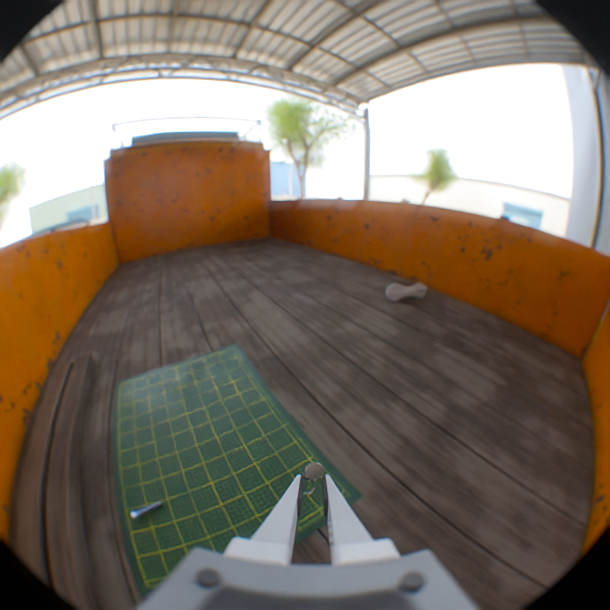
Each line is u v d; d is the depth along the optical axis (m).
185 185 2.034
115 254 1.792
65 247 0.748
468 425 0.385
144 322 0.837
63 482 0.160
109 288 1.244
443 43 1.261
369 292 1.145
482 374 0.533
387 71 2.406
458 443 0.349
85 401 0.394
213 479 0.309
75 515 0.126
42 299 0.507
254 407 0.488
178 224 2.171
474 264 0.937
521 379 0.471
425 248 1.180
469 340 0.708
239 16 1.129
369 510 0.258
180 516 0.225
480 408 0.421
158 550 0.152
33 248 0.451
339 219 1.749
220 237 2.530
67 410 0.315
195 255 2.015
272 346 0.722
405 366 0.613
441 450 0.345
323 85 2.940
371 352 0.686
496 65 1.142
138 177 1.689
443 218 1.021
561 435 0.238
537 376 0.459
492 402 0.427
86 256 1.045
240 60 2.003
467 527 0.173
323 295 1.106
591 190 1.166
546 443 0.247
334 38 1.694
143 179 1.732
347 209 1.639
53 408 0.300
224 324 0.845
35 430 0.218
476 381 0.512
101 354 0.606
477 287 0.950
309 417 0.467
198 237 2.370
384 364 0.629
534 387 0.423
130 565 0.104
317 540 0.215
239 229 2.630
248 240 2.689
